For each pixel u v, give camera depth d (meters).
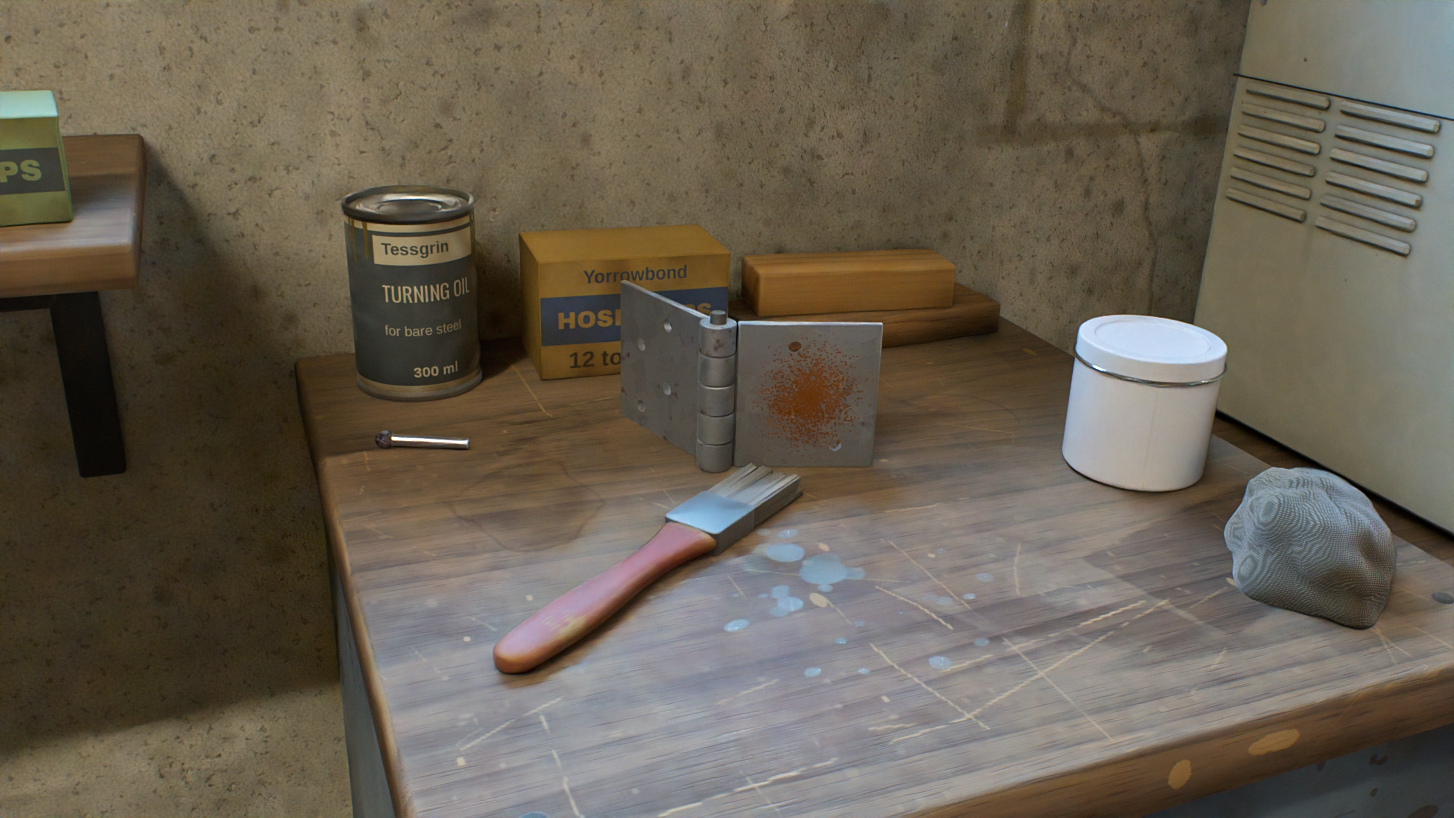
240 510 0.816
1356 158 0.806
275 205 0.757
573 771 0.437
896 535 0.607
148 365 0.761
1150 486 0.658
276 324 0.782
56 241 0.508
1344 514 0.561
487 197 0.806
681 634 0.519
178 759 0.862
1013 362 0.838
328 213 0.771
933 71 0.902
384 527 0.592
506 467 0.657
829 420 0.663
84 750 0.833
